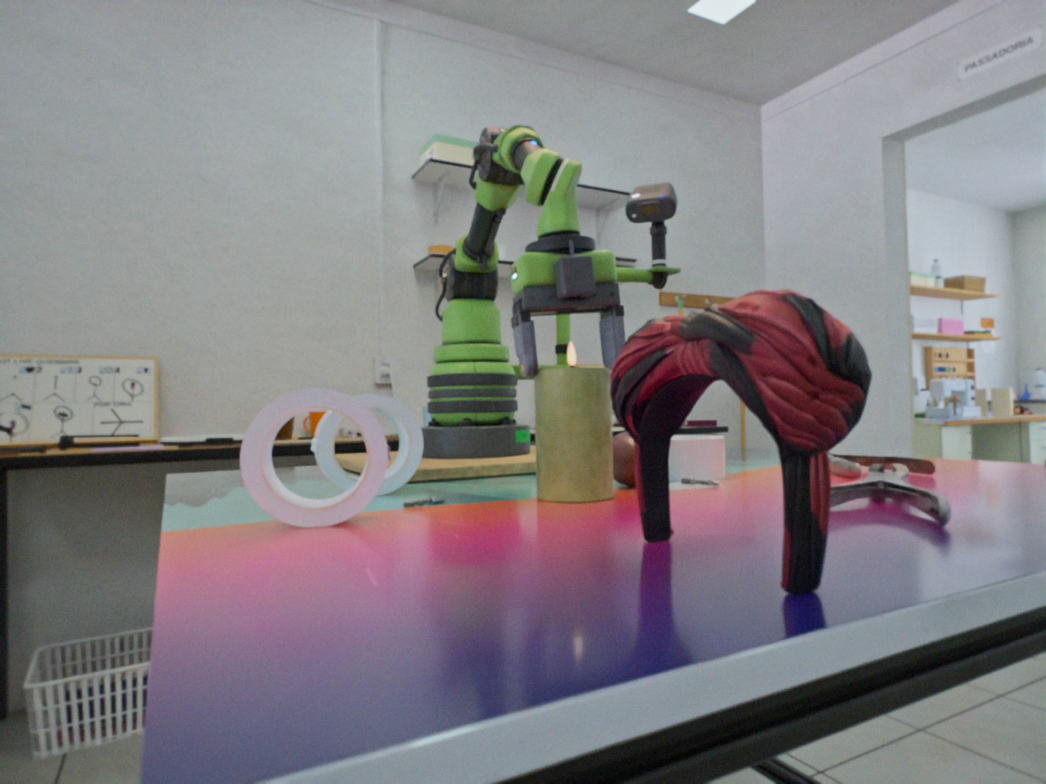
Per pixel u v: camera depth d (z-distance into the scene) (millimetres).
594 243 643
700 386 399
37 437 1936
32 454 1613
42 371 2040
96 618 2134
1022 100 3666
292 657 237
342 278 2541
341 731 181
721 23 2862
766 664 240
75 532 2113
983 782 1533
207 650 246
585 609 286
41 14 2110
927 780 1546
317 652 241
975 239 5581
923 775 1567
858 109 3151
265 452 514
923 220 5229
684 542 422
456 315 1009
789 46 3063
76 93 2148
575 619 273
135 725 1873
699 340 340
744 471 866
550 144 3008
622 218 3191
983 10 2653
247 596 318
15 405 1957
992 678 2103
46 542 2077
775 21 2860
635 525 487
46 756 1738
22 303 2065
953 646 313
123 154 2206
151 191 2242
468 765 183
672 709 218
